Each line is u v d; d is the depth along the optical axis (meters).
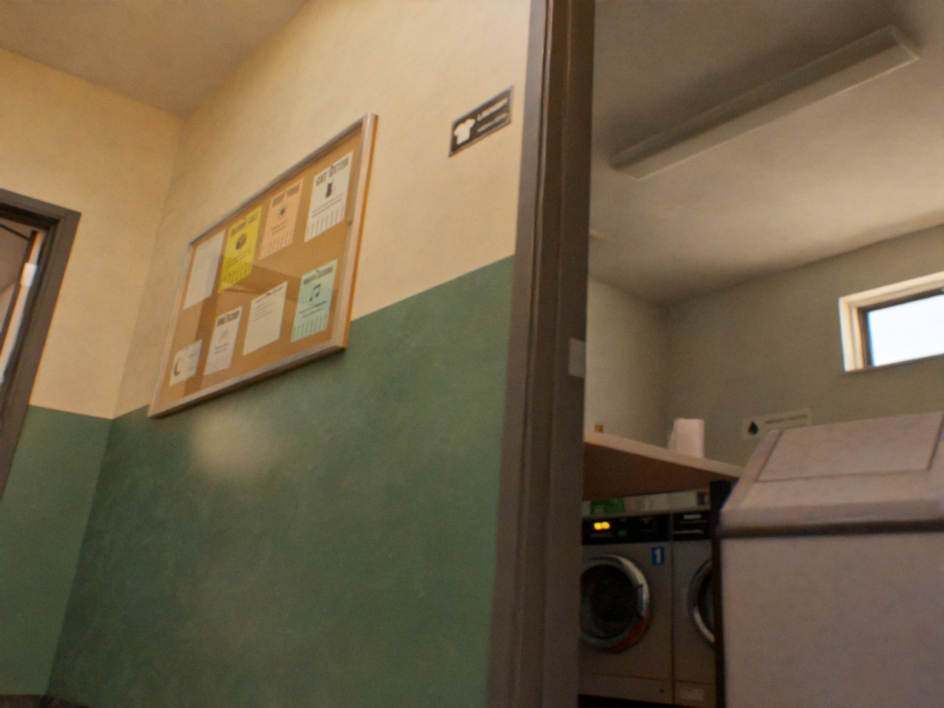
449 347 1.707
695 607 3.591
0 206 3.187
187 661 2.146
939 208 4.131
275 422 2.181
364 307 2.015
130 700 2.329
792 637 1.275
